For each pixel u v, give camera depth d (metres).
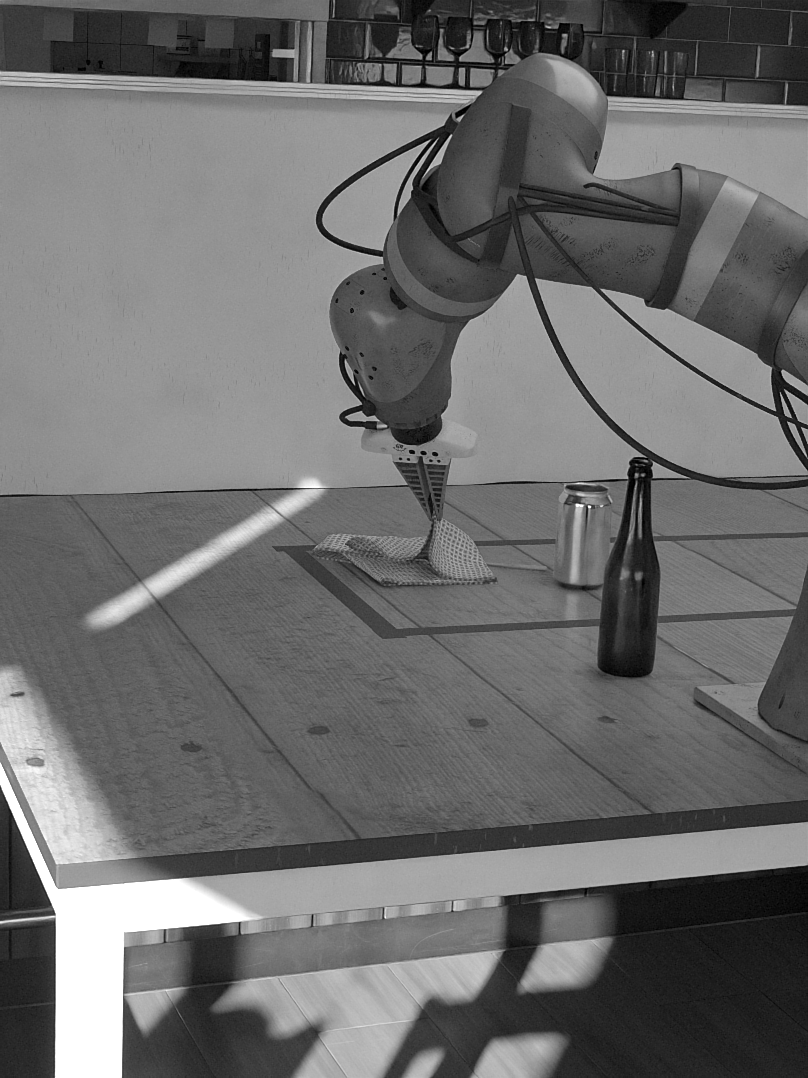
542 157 1.859
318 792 1.756
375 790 1.768
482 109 1.890
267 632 2.229
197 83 2.751
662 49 5.732
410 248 2.056
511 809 1.739
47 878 1.680
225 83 2.764
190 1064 3.068
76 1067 1.632
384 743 1.889
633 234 1.856
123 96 2.750
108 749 1.836
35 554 2.513
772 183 3.109
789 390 1.923
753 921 3.687
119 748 1.840
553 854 1.733
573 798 1.772
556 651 2.211
